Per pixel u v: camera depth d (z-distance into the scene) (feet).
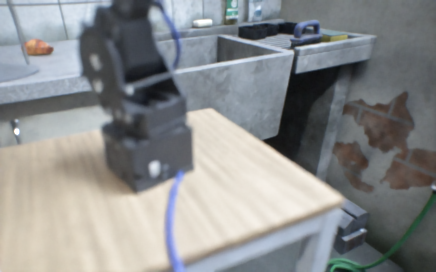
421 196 3.910
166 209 1.209
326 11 4.411
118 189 1.335
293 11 4.927
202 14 4.587
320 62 3.610
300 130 4.960
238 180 1.367
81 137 1.787
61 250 1.045
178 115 1.320
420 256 4.139
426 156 3.738
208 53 4.571
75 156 1.597
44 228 1.141
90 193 1.317
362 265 4.466
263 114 3.613
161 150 1.284
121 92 1.174
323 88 4.357
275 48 3.634
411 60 3.624
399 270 4.386
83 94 2.685
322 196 1.253
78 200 1.278
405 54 3.661
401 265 4.408
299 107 4.852
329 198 1.241
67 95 2.630
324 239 1.323
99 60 1.176
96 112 2.807
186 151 1.375
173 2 4.322
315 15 4.586
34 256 1.027
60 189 1.349
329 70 4.194
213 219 1.152
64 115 2.694
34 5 3.640
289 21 5.051
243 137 1.730
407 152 3.913
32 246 1.066
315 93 4.504
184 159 1.388
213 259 1.080
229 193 1.287
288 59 3.378
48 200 1.284
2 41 3.660
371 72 4.054
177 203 1.239
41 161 1.563
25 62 2.921
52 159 1.577
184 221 1.147
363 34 3.969
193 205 1.225
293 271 4.404
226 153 1.579
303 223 1.210
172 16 4.403
